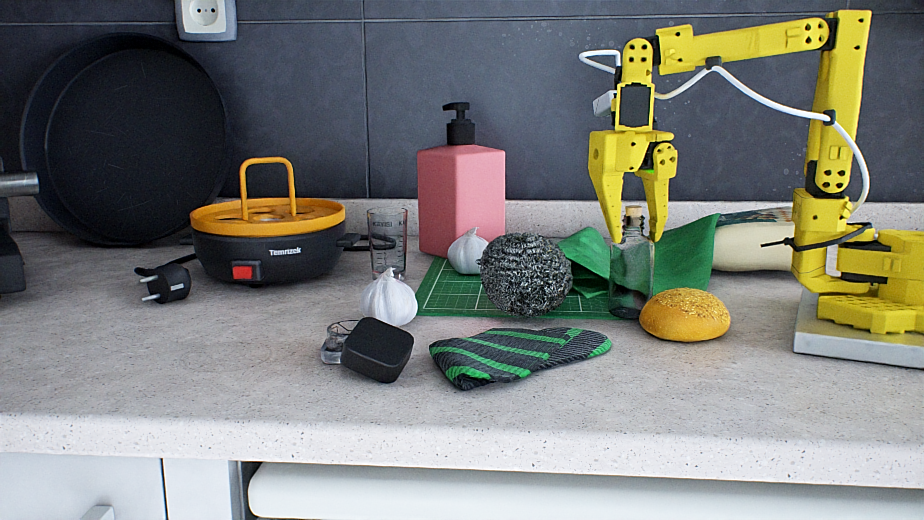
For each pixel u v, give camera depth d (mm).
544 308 734
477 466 535
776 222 881
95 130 1111
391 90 1090
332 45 1084
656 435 520
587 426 532
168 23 1100
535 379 611
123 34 1068
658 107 1062
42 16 1113
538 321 747
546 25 1052
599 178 704
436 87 1084
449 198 946
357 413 555
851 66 643
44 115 1106
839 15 637
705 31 1035
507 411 556
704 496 545
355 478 570
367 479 569
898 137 1043
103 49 1097
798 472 514
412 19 1068
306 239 850
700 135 1065
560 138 1084
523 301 722
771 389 590
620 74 729
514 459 531
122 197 1103
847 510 532
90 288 871
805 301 740
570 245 863
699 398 575
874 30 1016
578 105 1071
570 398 576
